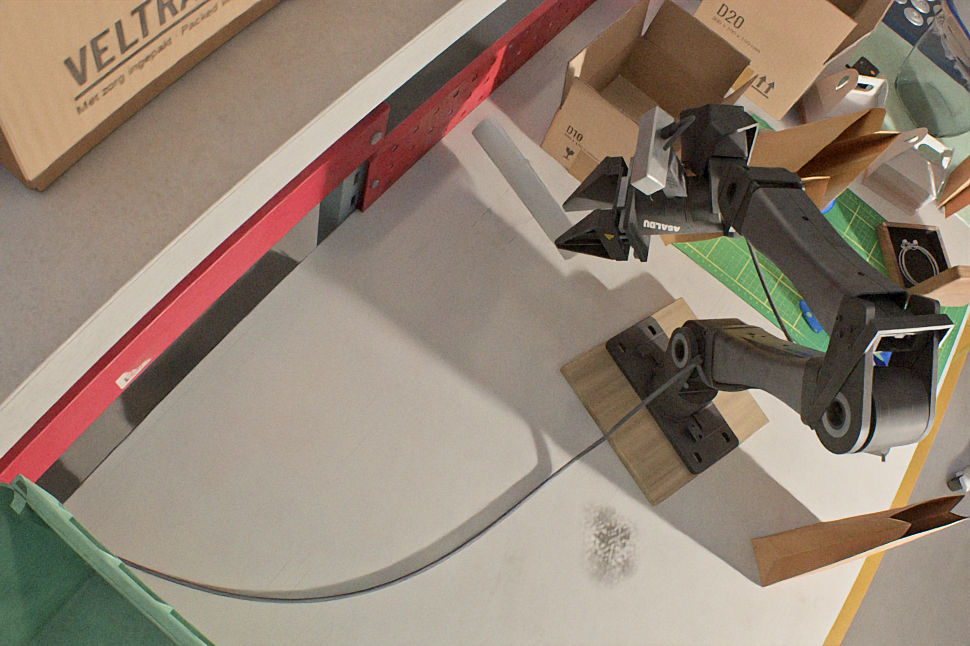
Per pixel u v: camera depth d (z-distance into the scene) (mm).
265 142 339
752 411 979
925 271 1154
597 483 914
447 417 906
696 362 826
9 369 276
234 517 810
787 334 848
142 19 290
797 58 1103
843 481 987
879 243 1154
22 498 480
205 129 335
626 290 1024
